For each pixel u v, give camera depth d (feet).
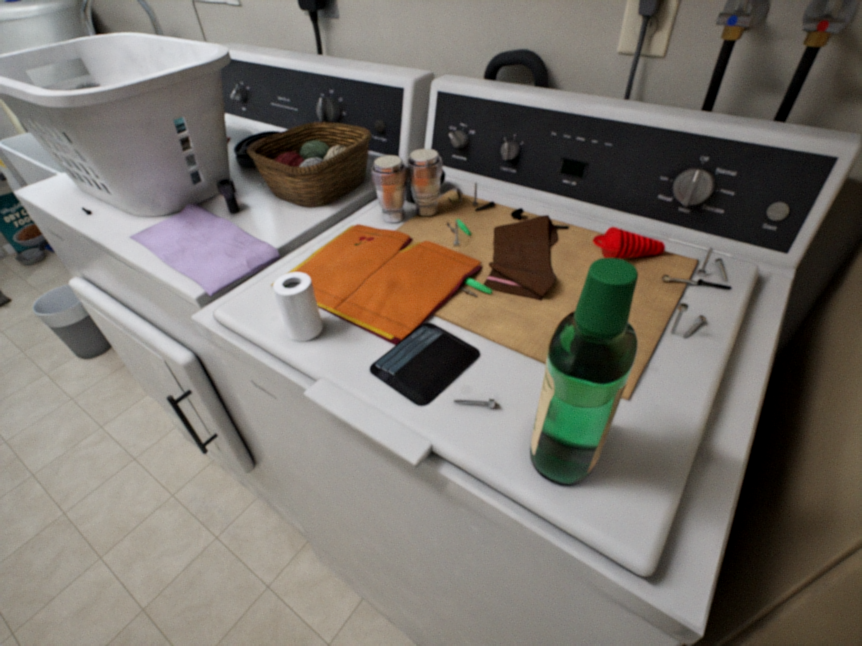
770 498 1.973
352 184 3.028
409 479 1.776
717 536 1.341
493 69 2.966
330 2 3.528
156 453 5.180
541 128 2.676
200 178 3.192
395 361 1.770
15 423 5.588
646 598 1.240
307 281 1.789
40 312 5.934
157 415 5.574
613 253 2.121
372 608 3.940
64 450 5.268
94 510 4.715
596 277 0.993
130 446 5.265
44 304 6.041
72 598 4.112
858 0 1.987
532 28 2.809
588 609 1.504
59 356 6.414
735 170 2.224
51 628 3.945
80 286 3.415
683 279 2.033
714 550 1.313
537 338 1.830
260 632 3.849
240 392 2.494
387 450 1.707
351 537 2.890
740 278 2.066
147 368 3.483
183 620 3.942
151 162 2.660
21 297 7.473
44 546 4.467
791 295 2.804
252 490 4.585
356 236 2.436
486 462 1.456
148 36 3.195
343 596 4.019
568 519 1.318
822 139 2.026
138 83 2.342
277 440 2.610
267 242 2.642
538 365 1.744
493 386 1.680
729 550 2.213
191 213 2.898
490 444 1.503
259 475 3.927
